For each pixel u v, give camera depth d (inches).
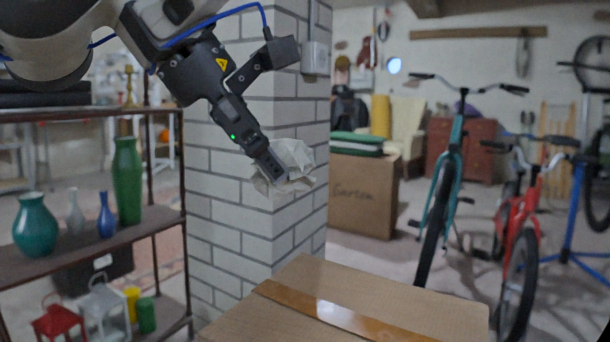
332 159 91.80
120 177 39.95
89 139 147.74
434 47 162.89
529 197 49.68
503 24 144.44
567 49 130.71
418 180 150.39
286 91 33.59
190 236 40.68
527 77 141.29
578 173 60.10
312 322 19.23
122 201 40.56
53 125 132.44
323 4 39.59
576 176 60.51
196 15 10.45
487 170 139.33
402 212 108.02
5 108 26.08
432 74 62.46
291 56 11.64
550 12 132.78
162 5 10.30
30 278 27.35
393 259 76.12
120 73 132.46
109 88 133.56
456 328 18.24
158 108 41.80
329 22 41.41
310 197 40.47
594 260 69.10
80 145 144.02
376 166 85.21
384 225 85.56
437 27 161.05
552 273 66.02
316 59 34.79
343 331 18.41
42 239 30.61
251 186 34.13
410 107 163.33
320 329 18.59
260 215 33.82
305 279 23.97
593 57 124.89
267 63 12.11
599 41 122.41
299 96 35.95
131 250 66.02
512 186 69.60
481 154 140.17
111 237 37.69
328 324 19.06
